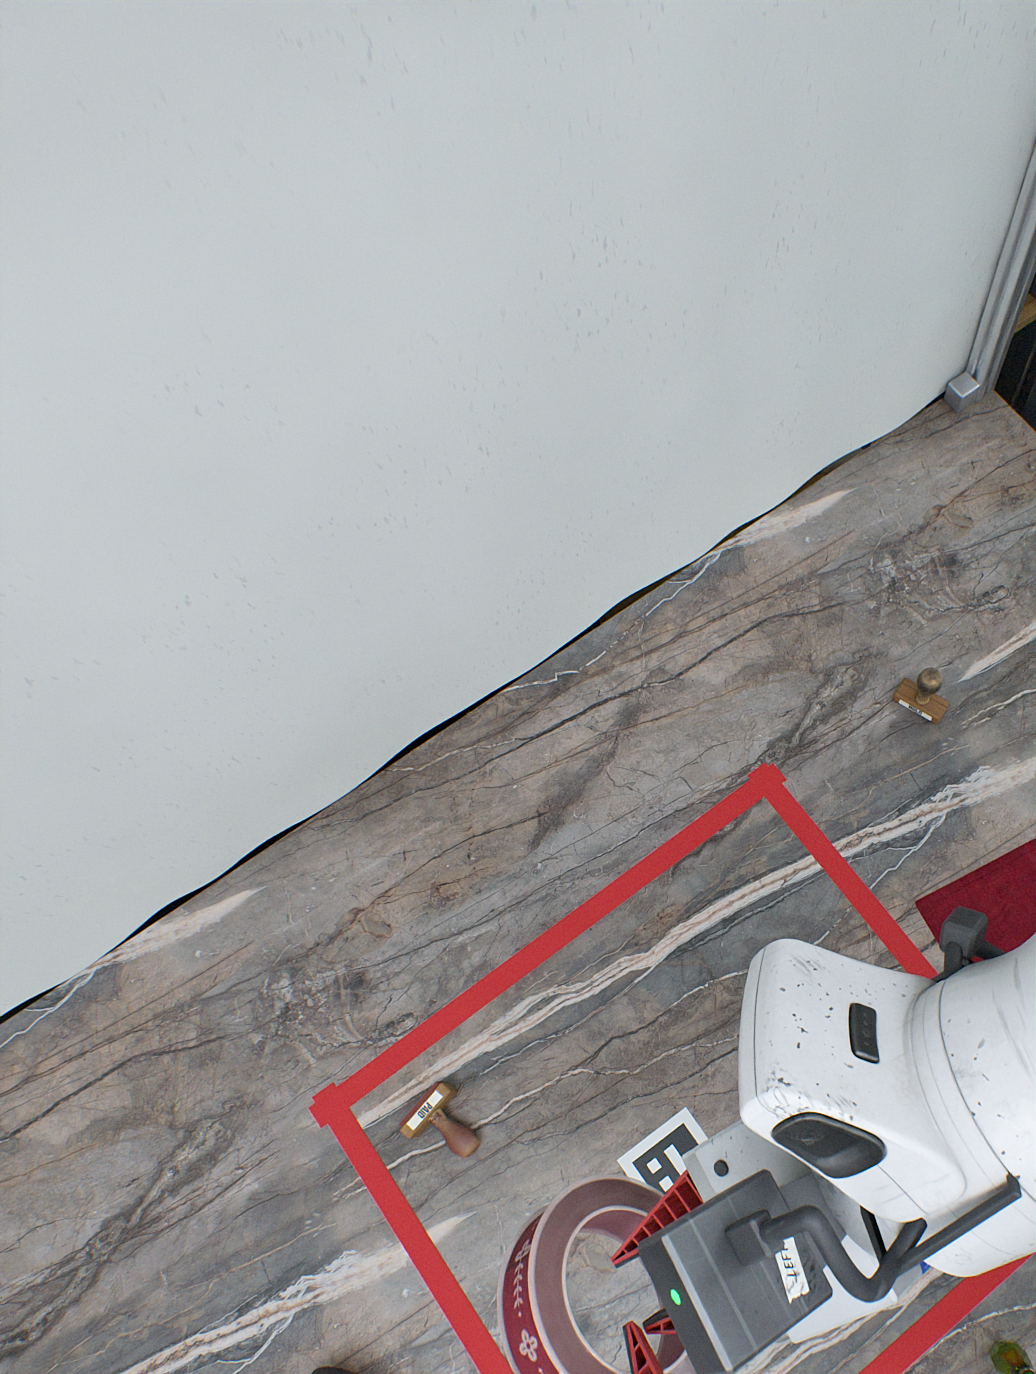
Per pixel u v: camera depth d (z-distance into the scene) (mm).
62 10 383
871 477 1087
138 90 418
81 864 808
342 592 746
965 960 316
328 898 944
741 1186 276
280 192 485
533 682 1012
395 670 873
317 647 776
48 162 417
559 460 782
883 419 1074
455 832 964
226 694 745
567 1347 365
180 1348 831
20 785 689
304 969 924
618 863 957
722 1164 336
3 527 529
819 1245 233
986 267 961
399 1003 916
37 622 592
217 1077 895
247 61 434
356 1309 840
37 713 646
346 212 513
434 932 936
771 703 1007
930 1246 261
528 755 988
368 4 444
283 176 480
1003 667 1021
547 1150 879
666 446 860
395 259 551
